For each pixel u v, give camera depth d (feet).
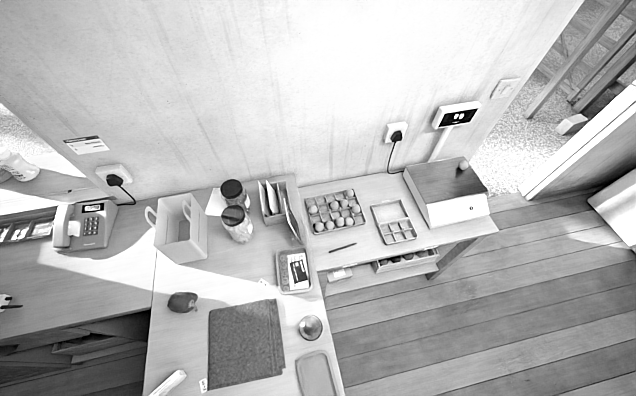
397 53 2.973
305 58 2.796
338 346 5.612
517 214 7.300
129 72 2.541
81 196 3.850
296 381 2.786
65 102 2.641
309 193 4.558
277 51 2.676
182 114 3.023
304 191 4.582
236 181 3.519
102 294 3.288
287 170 4.216
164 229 3.348
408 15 2.661
